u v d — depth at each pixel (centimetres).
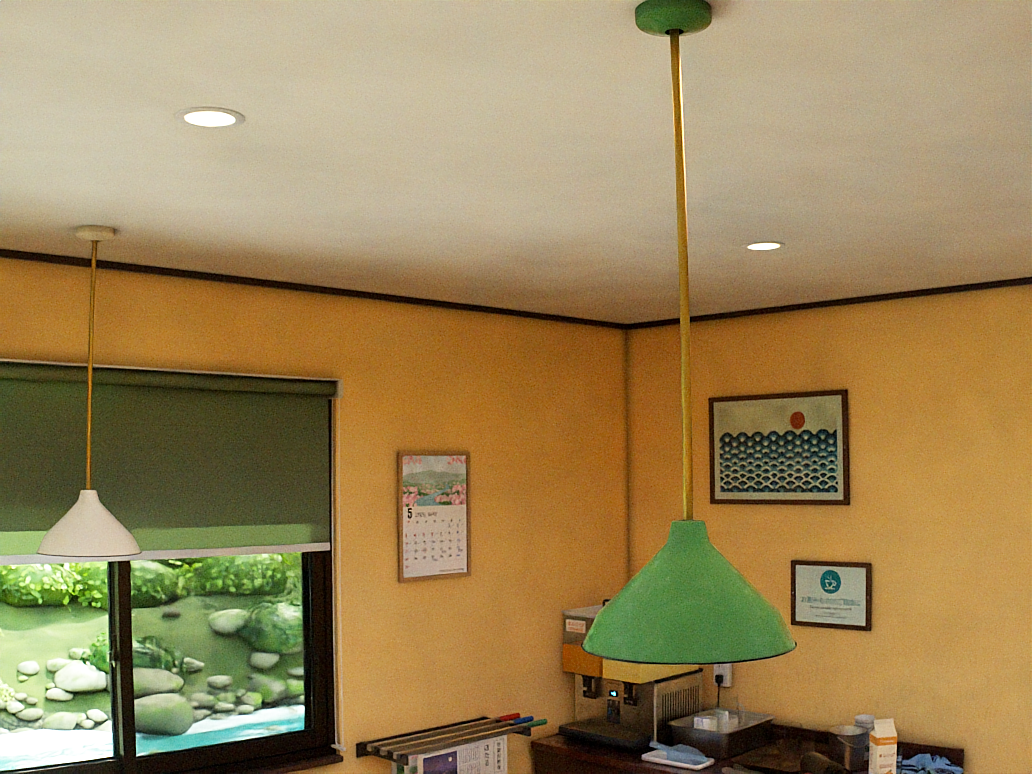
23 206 237.8
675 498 448.4
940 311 370.2
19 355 289.1
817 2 134.4
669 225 271.3
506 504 415.6
